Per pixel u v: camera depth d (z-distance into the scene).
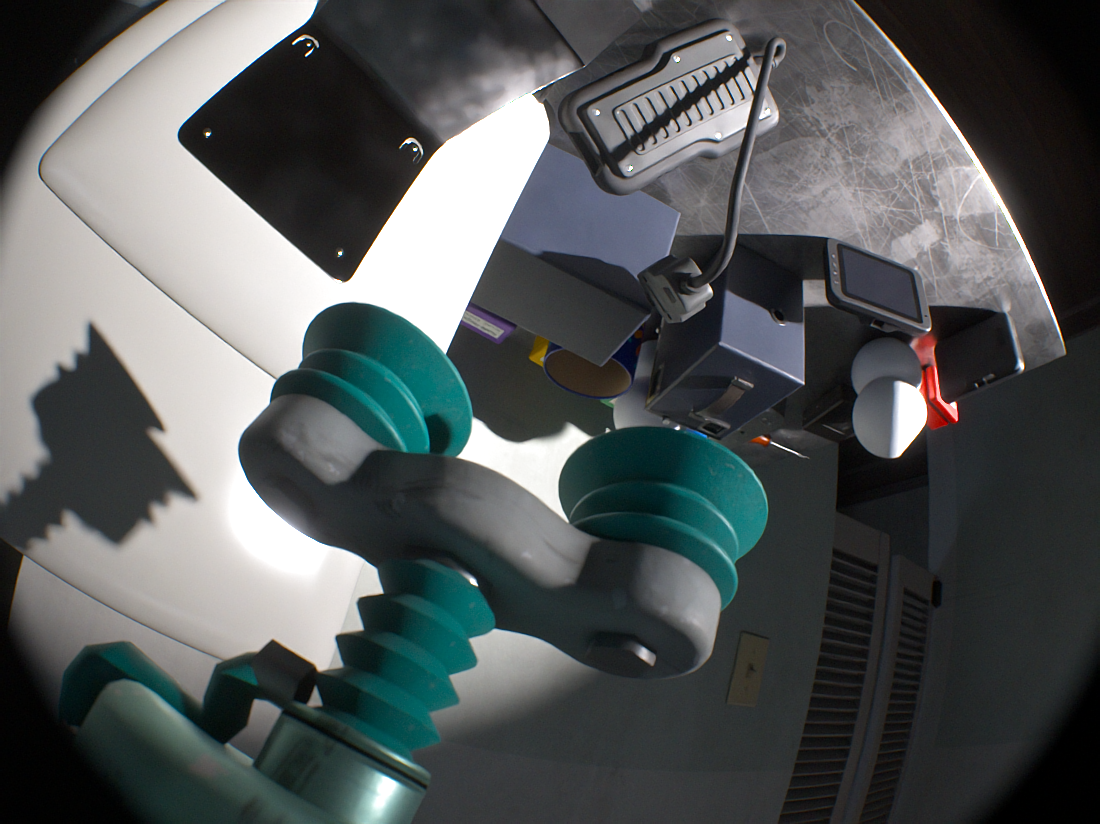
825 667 0.915
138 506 0.104
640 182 0.285
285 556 0.137
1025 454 1.216
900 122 0.289
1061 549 0.971
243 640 0.123
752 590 0.778
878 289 0.378
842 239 0.400
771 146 0.349
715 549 0.066
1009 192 0.979
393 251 0.168
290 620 0.135
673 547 0.066
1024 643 0.948
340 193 0.152
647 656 0.062
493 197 0.225
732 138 0.286
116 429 0.101
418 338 0.077
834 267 0.384
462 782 0.477
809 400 0.606
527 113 0.250
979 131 0.889
